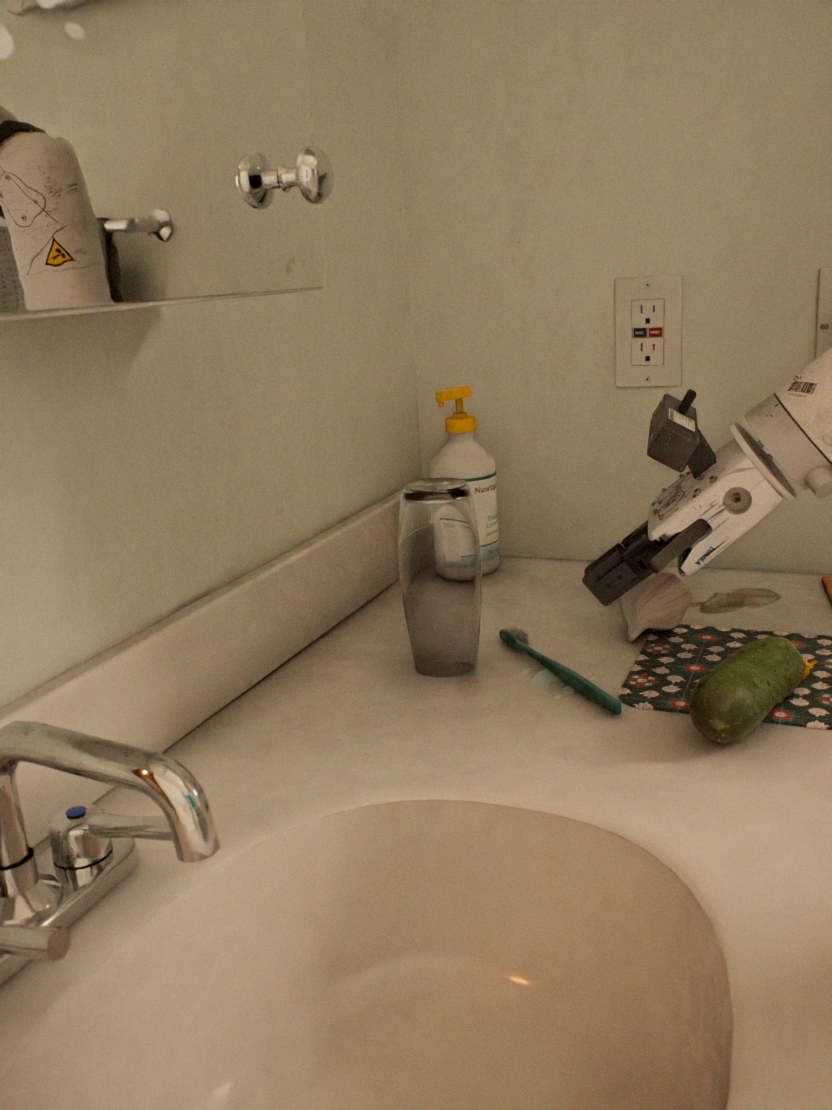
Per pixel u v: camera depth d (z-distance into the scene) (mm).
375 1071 612
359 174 1022
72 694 648
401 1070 612
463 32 1052
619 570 830
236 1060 601
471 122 1075
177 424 769
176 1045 569
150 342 735
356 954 664
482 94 1062
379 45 1048
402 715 779
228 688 813
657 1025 581
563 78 1027
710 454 788
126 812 662
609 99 1015
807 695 765
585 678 792
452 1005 652
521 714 768
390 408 1120
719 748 696
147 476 740
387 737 744
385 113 1070
